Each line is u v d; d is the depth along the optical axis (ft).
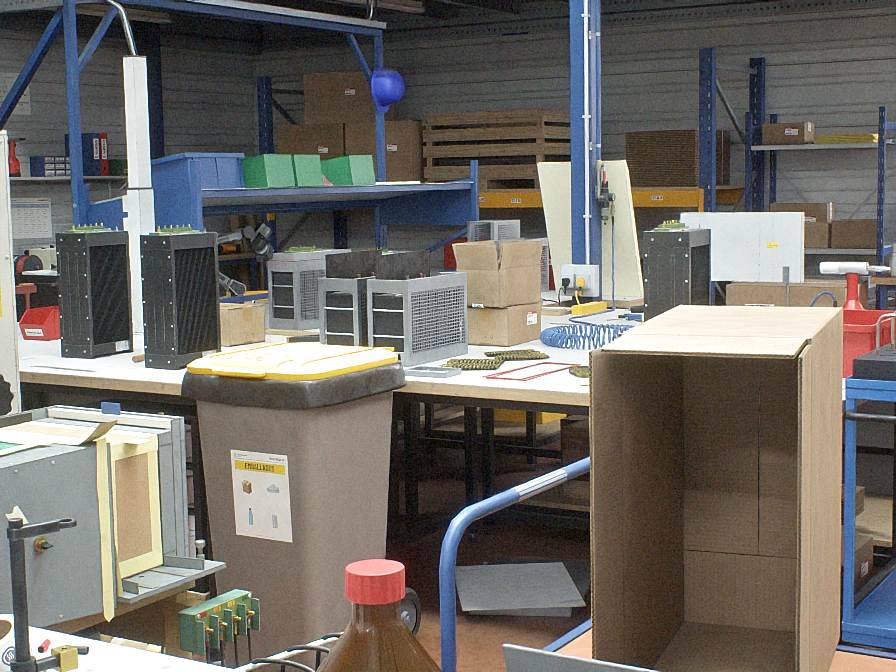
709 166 30.715
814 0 32.968
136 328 20.107
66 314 17.474
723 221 20.514
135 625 11.166
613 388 7.020
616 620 7.177
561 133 33.797
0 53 33.444
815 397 6.951
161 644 11.042
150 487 10.542
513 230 26.185
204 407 13.927
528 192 33.055
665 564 8.193
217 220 40.339
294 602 13.717
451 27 38.021
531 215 37.136
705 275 15.155
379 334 16.315
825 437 7.436
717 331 7.138
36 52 30.076
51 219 35.021
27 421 11.223
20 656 5.211
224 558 14.099
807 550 6.756
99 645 6.637
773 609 8.489
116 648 6.590
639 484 7.537
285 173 21.713
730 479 8.510
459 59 37.753
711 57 30.433
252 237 22.336
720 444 8.506
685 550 8.639
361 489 14.136
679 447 8.494
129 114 19.769
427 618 15.981
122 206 20.797
